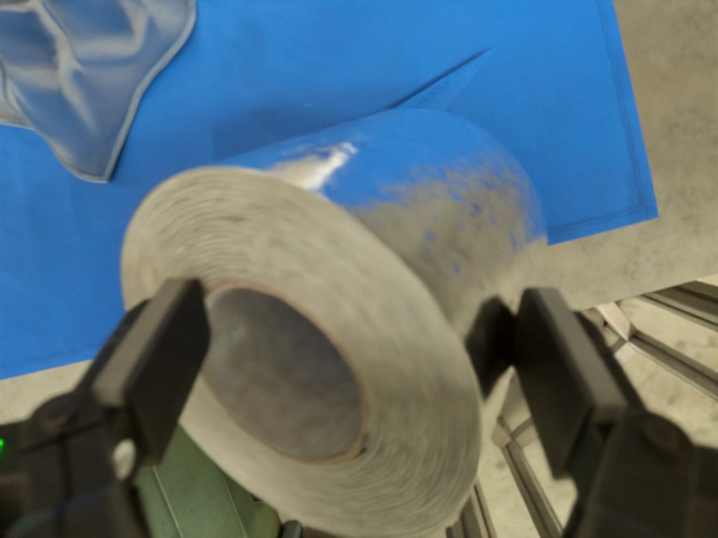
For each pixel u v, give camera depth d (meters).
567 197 0.243
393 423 0.093
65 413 0.064
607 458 0.060
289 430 0.126
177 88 0.250
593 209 0.243
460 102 0.240
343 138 0.110
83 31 0.217
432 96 0.234
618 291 0.250
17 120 0.248
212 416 0.129
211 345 0.124
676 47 0.227
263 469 0.127
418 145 0.116
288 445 0.121
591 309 1.139
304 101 0.246
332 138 0.109
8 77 0.223
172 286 0.097
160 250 0.107
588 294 0.252
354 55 0.240
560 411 0.080
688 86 0.230
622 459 0.059
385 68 0.239
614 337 1.108
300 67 0.243
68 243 0.269
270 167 0.085
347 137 0.111
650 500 0.054
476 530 0.501
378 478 0.103
